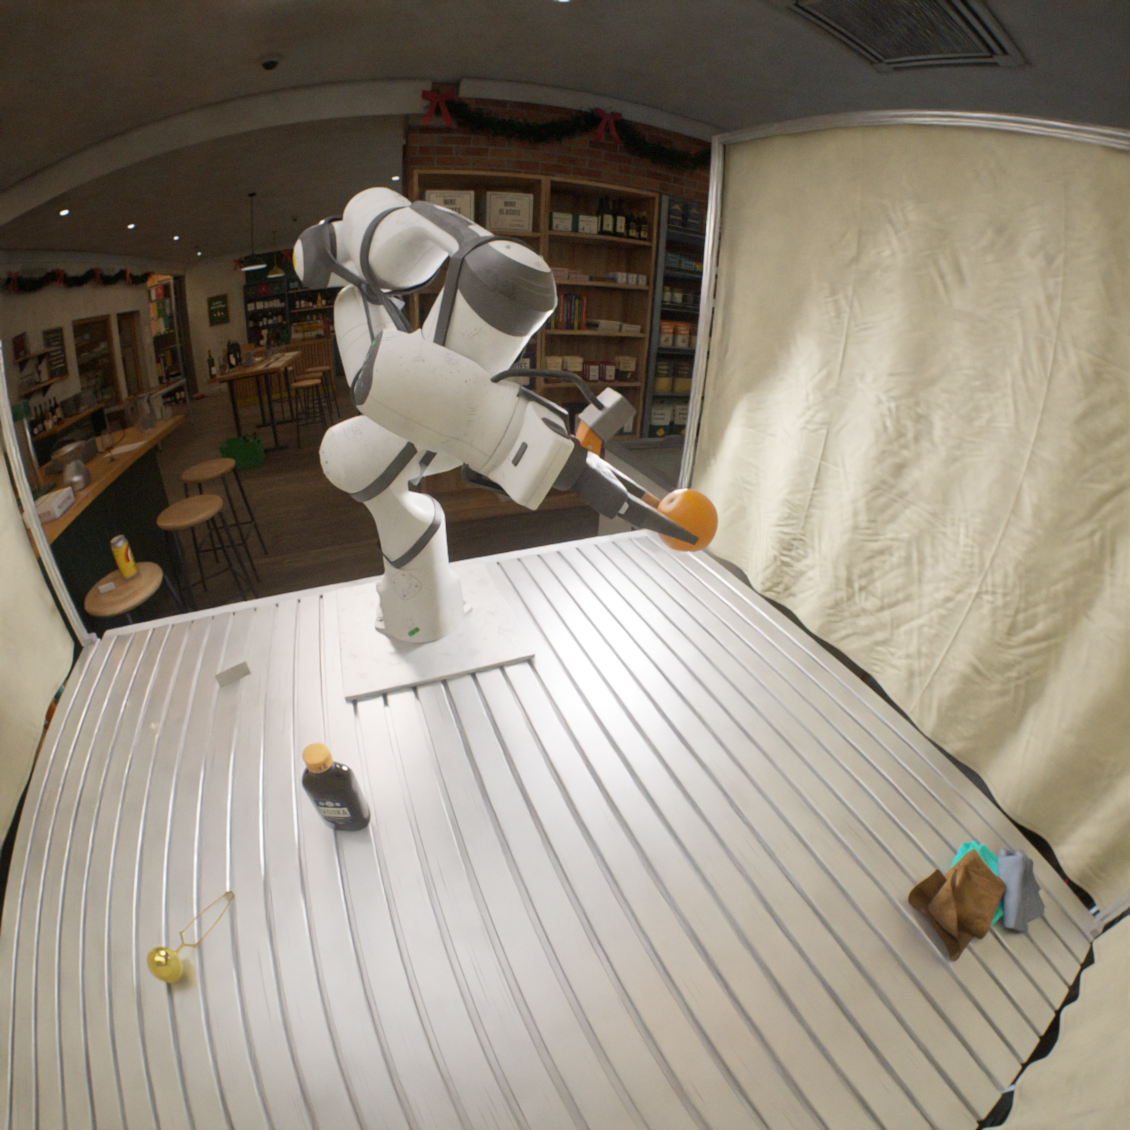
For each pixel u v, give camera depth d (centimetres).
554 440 35.9
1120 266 21.2
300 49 119.3
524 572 105.8
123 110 101.0
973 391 51.1
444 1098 27.3
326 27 105.8
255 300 782.6
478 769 62.6
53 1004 19.2
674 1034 33.7
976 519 54.9
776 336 84.2
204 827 49.0
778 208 71.5
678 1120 25.3
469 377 37.2
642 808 58.0
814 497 85.0
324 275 58.3
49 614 64.3
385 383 34.9
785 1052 30.1
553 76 192.2
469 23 126.2
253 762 59.3
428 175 205.6
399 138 289.8
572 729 69.3
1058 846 40.4
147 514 220.8
